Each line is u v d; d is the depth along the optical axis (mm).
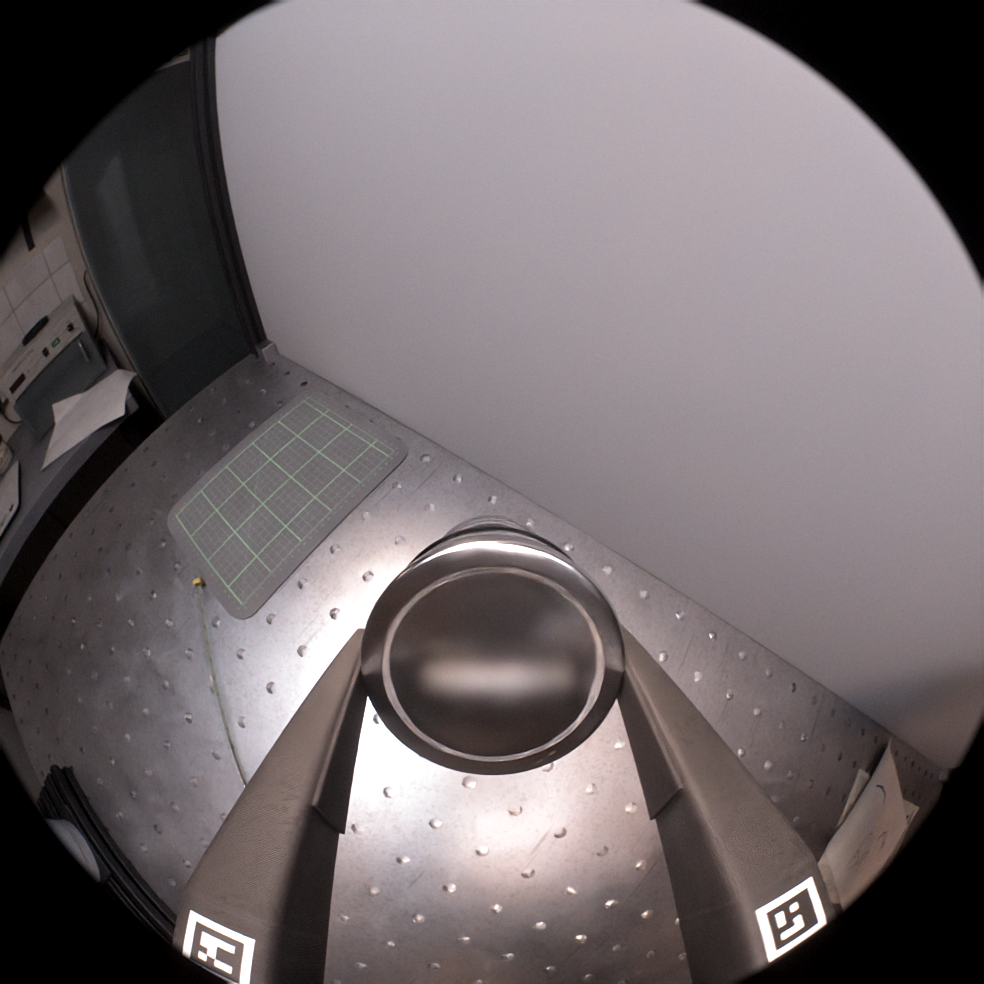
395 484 455
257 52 125
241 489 426
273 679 315
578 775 290
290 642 338
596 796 277
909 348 104
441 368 378
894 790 198
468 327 318
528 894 217
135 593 333
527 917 201
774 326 166
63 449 430
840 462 185
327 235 317
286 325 498
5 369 288
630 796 276
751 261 149
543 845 249
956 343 71
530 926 194
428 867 231
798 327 155
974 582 110
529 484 431
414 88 155
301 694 311
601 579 402
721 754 58
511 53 111
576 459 358
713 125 100
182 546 374
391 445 478
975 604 111
